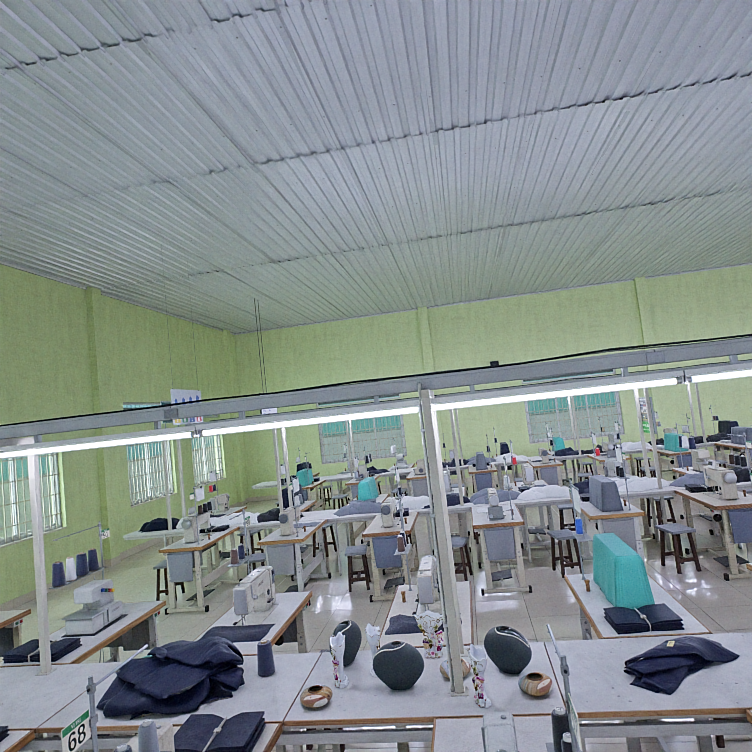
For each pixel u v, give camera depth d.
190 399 8.289
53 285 9.029
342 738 2.436
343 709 2.517
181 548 6.529
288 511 6.682
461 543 6.524
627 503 6.286
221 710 2.629
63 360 9.049
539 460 11.356
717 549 6.586
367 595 6.428
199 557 6.539
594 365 2.678
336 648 2.705
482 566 6.987
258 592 3.862
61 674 3.255
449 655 2.569
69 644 3.595
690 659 2.526
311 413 2.874
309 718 2.473
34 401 8.331
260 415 7.977
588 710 2.297
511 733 1.730
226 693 2.780
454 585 2.960
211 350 14.554
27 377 8.253
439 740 2.203
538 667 2.708
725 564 5.932
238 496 15.026
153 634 4.450
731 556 5.647
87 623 3.874
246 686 2.846
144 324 11.549
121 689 2.820
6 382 7.860
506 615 5.374
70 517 8.779
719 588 5.464
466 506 7.194
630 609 3.179
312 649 5.076
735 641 2.752
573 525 8.204
